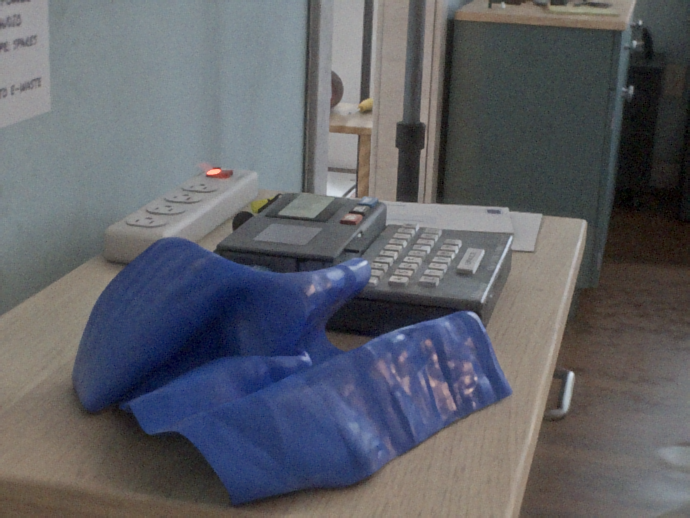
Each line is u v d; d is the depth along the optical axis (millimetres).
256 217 1025
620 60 3173
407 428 757
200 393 726
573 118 3158
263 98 1770
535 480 2424
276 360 765
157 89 1386
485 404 821
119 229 1085
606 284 3642
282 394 704
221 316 796
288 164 1930
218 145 1604
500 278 1013
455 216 1262
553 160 3196
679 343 3192
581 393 2850
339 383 731
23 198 1110
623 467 2494
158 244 832
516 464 746
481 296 924
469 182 3259
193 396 723
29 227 1127
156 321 778
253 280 776
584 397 2828
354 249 953
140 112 1346
